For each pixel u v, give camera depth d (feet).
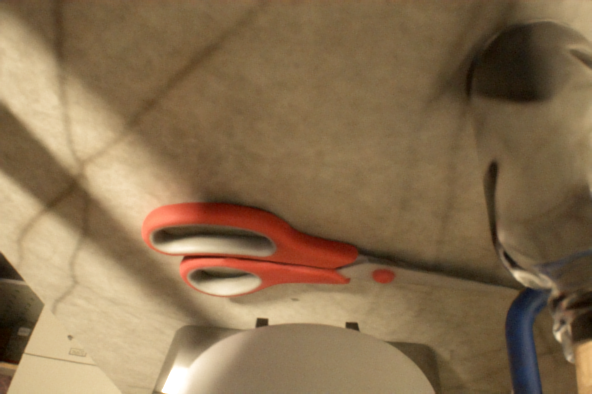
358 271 0.780
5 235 0.895
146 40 0.520
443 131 0.569
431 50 0.488
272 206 0.722
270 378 0.356
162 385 0.982
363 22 0.474
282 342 0.403
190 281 0.857
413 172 0.629
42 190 0.764
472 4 0.443
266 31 0.495
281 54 0.515
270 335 0.418
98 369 5.890
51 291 1.064
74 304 1.102
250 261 0.795
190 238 0.784
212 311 1.030
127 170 0.698
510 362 0.525
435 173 0.625
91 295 1.050
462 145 0.582
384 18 0.467
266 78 0.542
